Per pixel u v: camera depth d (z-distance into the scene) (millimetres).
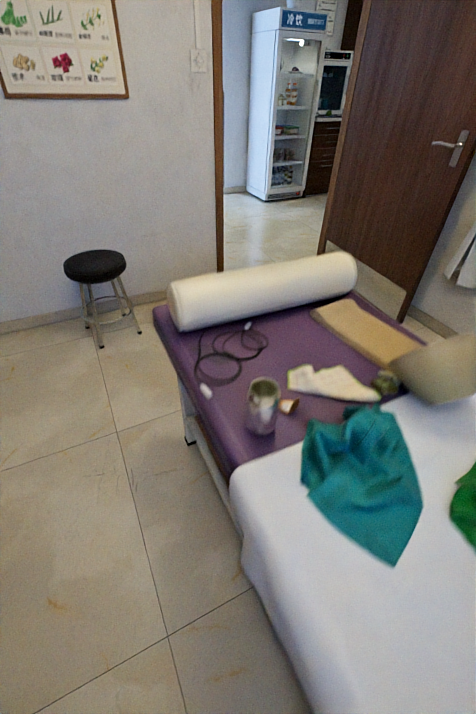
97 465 1374
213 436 728
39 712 844
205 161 1951
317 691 431
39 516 1213
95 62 1486
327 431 633
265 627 985
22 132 1529
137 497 1275
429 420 730
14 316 2002
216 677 901
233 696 874
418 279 1983
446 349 649
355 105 2106
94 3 1379
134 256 2104
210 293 896
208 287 900
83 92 1528
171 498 1276
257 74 3643
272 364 863
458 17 1463
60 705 855
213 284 907
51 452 1416
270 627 985
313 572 497
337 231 2545
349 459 646
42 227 1789
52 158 1633
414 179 1841
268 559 523
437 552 527
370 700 394
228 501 1070
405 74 1750
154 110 1697
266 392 694
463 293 1923
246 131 4143
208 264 2375
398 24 1724
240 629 980
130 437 1483
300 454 657
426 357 663
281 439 686
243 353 894
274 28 3211
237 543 1159
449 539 542
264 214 3885
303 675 468
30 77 1425
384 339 934
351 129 2182
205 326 947
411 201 1890
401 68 1763
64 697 866
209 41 1628
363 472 628
